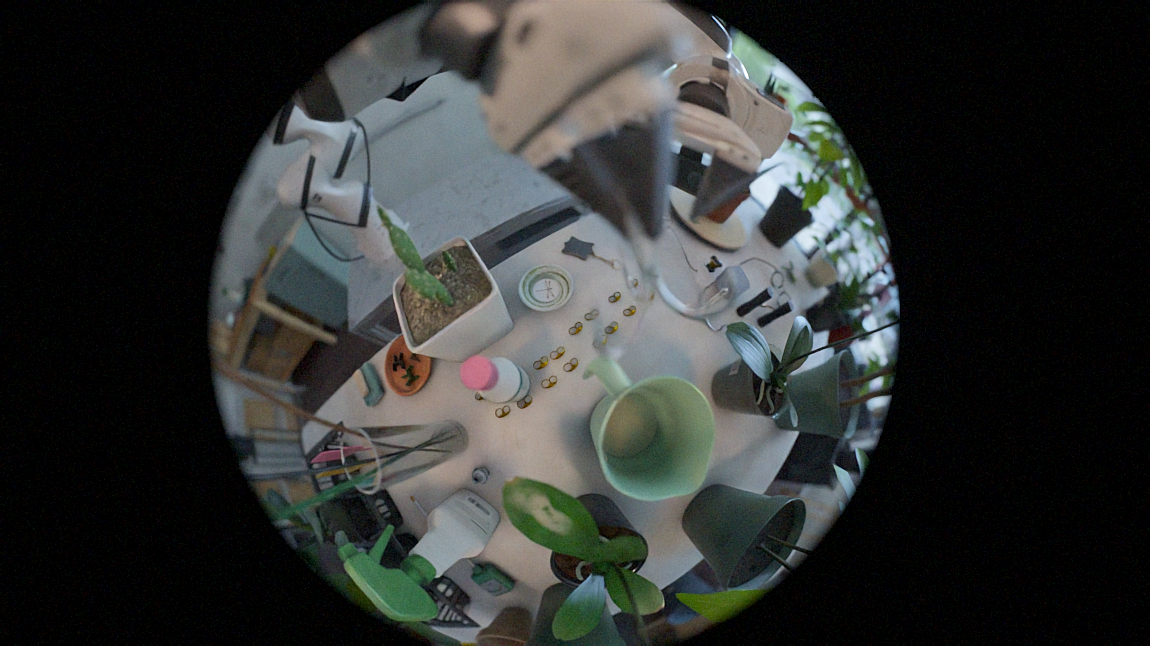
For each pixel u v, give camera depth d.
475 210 0.495
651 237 0.095
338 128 0.148
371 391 0.287
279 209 0.424
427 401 0.306
